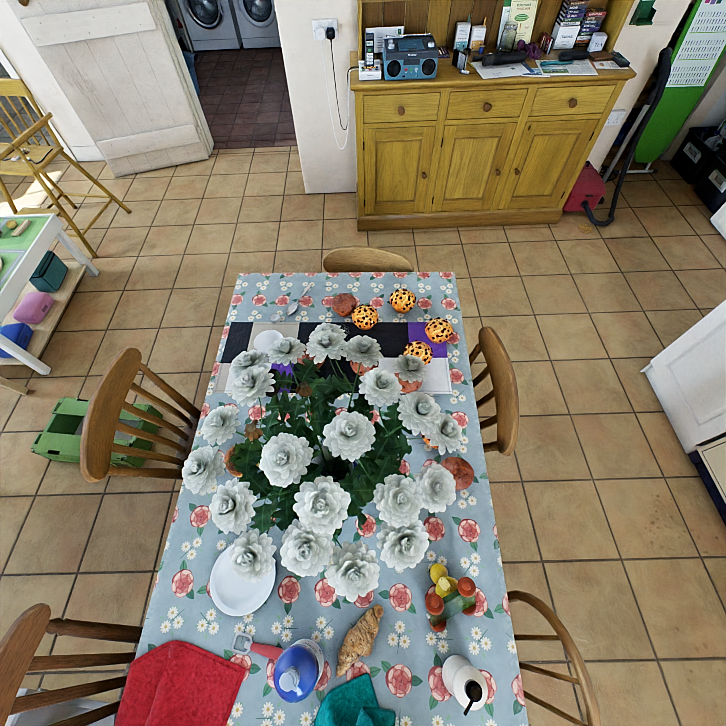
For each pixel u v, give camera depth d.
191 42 4.685
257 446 0.756
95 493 1.800
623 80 1.982
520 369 2.097
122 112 2.894
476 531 0.967
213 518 0.597
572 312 2.304
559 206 2.641
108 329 2.346
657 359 1.907
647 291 2.377
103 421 1.093
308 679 0.667
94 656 0.965
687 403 1.744
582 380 2.048
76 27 2.438
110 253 2.728
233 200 3.029
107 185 3.199
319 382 0.853
